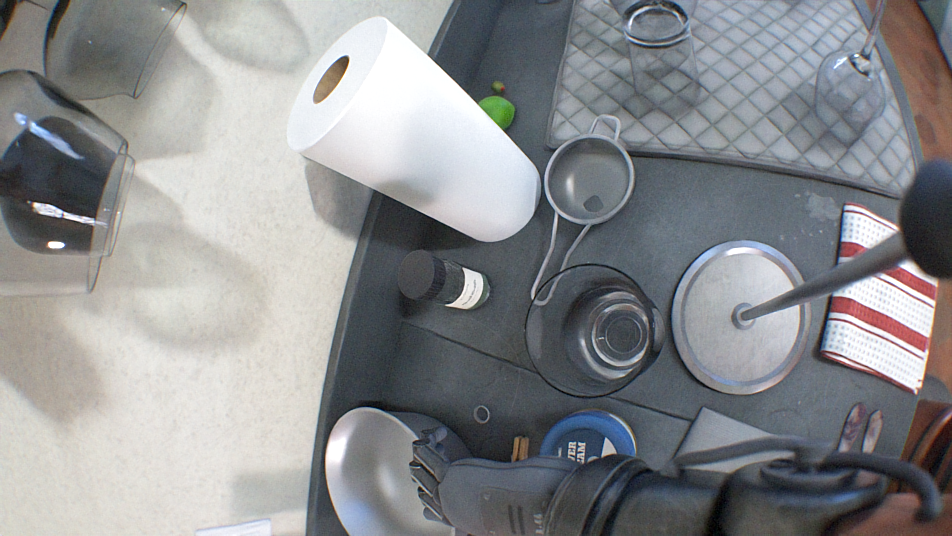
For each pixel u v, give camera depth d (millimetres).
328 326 370
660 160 305
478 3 427
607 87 345
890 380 136
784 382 206
